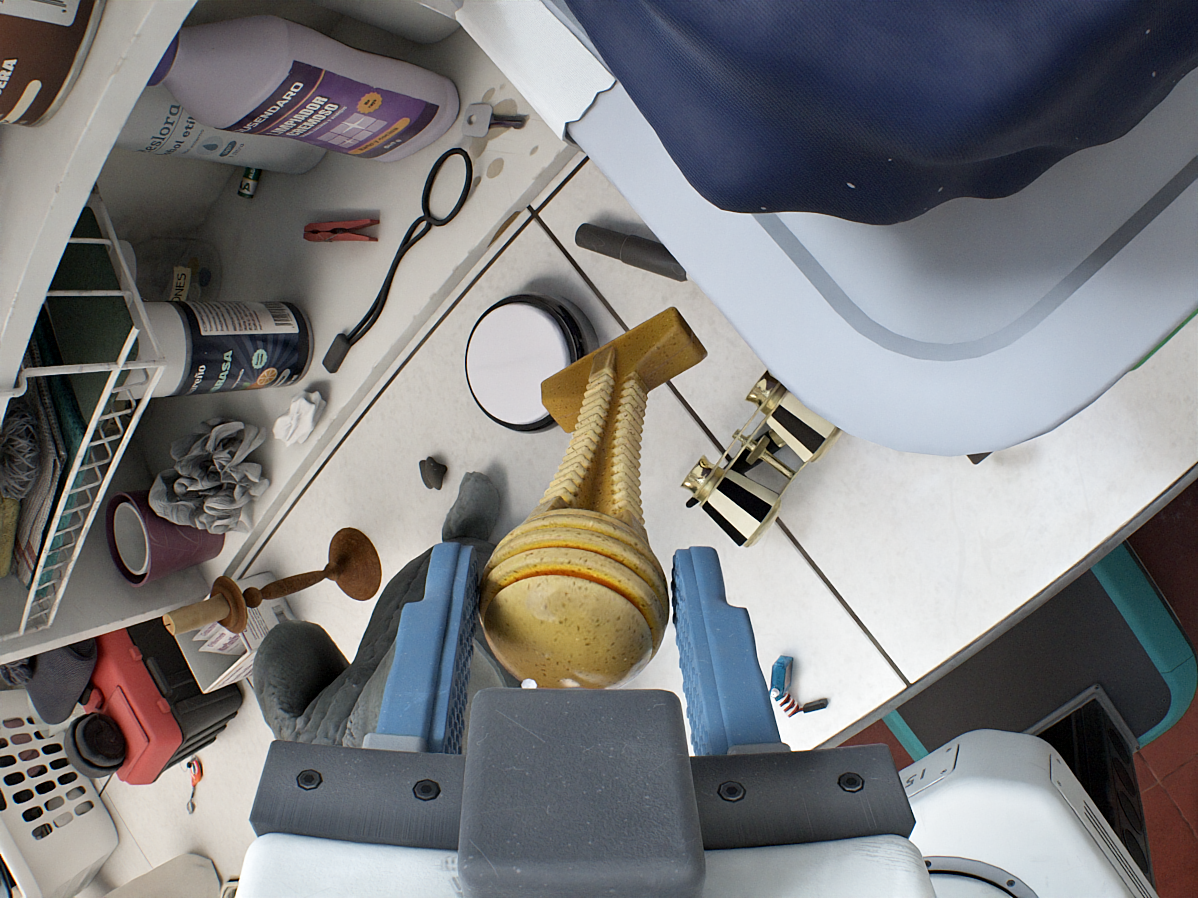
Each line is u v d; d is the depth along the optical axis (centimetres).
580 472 24.9
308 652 46.3
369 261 58.0
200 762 76.3
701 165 14.0
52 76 23.5
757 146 13.3
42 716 59.1
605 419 28.0
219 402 65.7
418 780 12.7
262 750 71.2
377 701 38.0
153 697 61.4
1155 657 102.1
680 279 50.1
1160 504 42.5
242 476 61.2
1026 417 18.6
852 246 20.2
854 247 20.2
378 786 12.5
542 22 22.0
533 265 55.1
